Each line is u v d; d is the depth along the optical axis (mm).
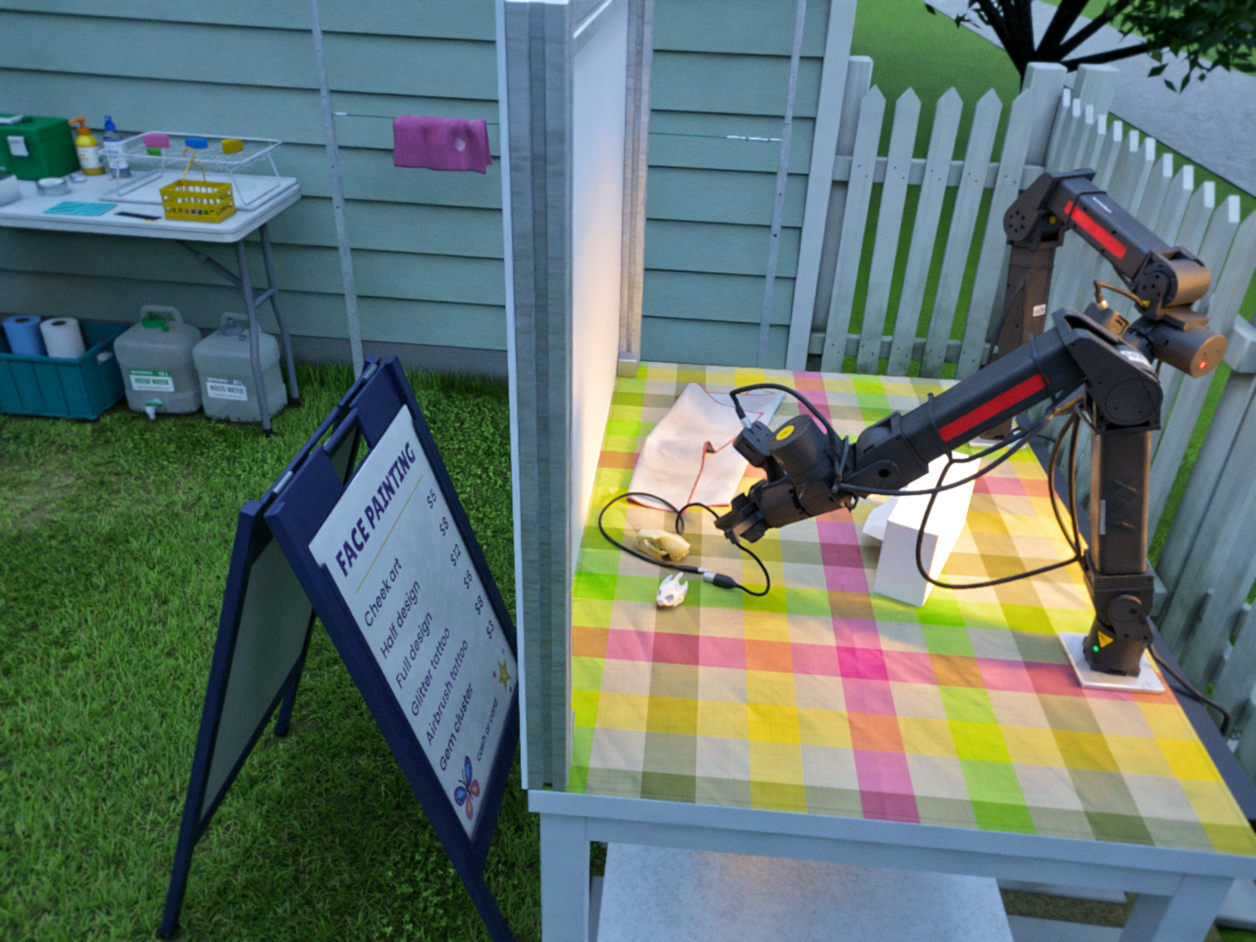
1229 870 976
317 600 1254
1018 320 1559
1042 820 989
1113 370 971
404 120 2792
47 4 2984
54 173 2988
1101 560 1098
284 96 3055
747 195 3062
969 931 1456
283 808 1893
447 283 3306
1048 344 1001
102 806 1887
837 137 2943
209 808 1596
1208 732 1108
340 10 2909
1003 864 1013
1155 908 1052
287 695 1985
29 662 2220
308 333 3448
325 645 2296
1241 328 1857
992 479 1571
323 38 2958
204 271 3371
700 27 2835
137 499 2806
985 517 1472
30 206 2756
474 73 2959
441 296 3328
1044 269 1528
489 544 2670
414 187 3151
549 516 828
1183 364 1312
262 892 1727
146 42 3014
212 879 1754
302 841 1830
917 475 1082
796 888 1506
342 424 1410
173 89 3079
